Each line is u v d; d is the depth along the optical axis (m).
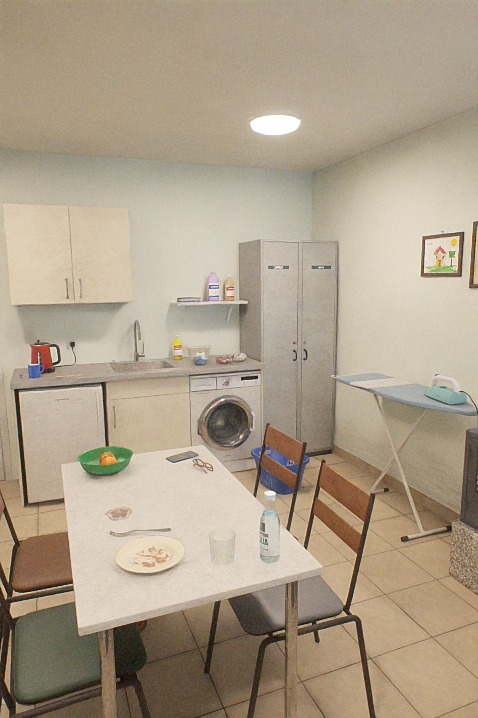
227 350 4.541
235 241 4.409
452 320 3.133
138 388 3.701
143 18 1.852
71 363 4.058
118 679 2.006
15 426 3.427
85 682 1.409
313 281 4.193
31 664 1.464
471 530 2.519
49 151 3.749
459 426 3.141
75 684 1.399
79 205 3.897
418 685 1.962
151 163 4.047
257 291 4.092
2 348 3.853
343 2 1.758
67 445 3.534
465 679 1.988
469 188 2.938
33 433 3.437
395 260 3.595
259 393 4.079
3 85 2.474
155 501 1.931
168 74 2.361
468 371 3.042
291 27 1.930
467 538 2.540
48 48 2.084
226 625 2.312
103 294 3.759
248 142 3.556
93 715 1.841
